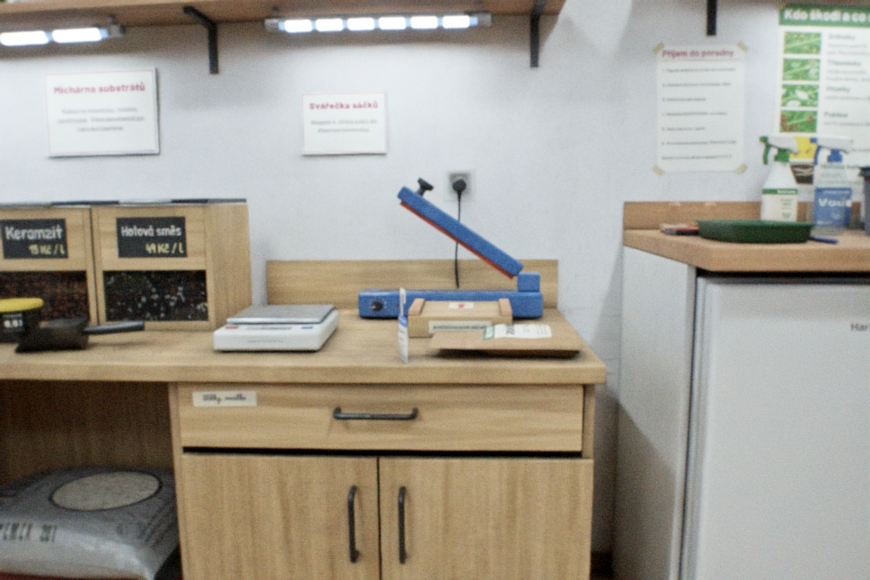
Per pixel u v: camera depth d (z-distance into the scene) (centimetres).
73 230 140.0
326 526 117.7
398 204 168.9
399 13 150.1
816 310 110.0
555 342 113.0
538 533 116.0
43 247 140.8
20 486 152.0
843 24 157.6
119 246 140.0
